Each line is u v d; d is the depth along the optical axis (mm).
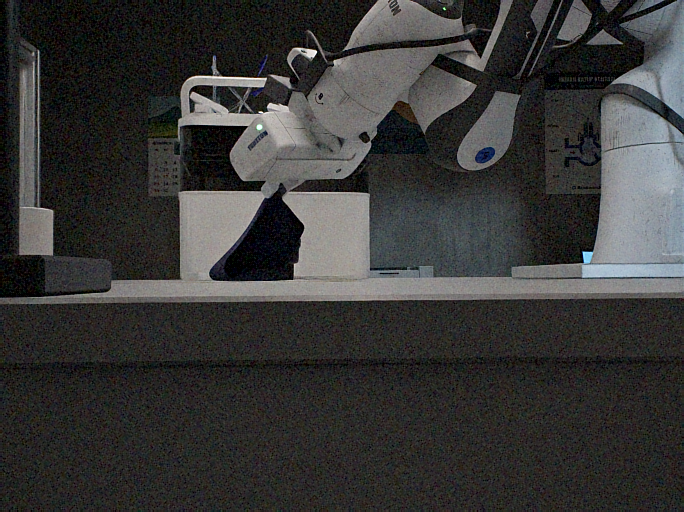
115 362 182
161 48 3280
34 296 193
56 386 191
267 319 183
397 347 183
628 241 801
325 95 757
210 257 1112
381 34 704
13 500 190
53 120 3240
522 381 194
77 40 3273
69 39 3272
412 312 184
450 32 710
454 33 730
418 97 765
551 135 3301
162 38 3282
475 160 738
